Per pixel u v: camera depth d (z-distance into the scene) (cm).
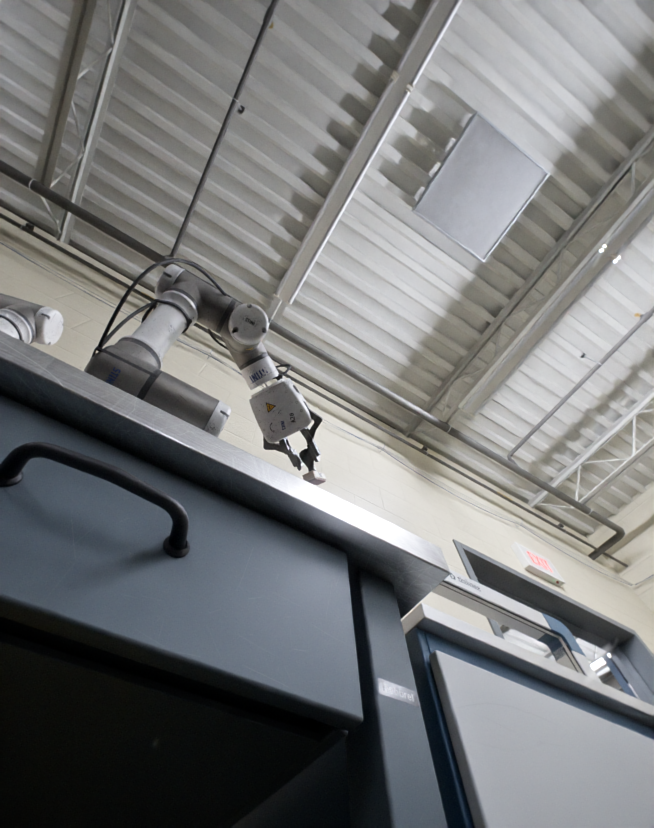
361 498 206.4
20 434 30.2
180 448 35.3
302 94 232.6
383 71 225.2
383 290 284.8
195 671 24.0
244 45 220.4
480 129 230.6
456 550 217.4
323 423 259.8
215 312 60.7
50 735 27.6
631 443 338.7
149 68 228.1
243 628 27.3
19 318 70.7
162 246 272.0
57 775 30.4
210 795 31.9
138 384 45.7
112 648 23.0
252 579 31.1
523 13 213.6
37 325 73.8
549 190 255.2
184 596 26.8
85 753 28.8
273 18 215.2
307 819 49.8
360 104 235.3
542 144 243.9
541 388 319.5
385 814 24.8
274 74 229.1
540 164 237.2
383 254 273.6
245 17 217.8
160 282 58.8
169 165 248.1
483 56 224.8
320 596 33.6
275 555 34.6
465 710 40.3
